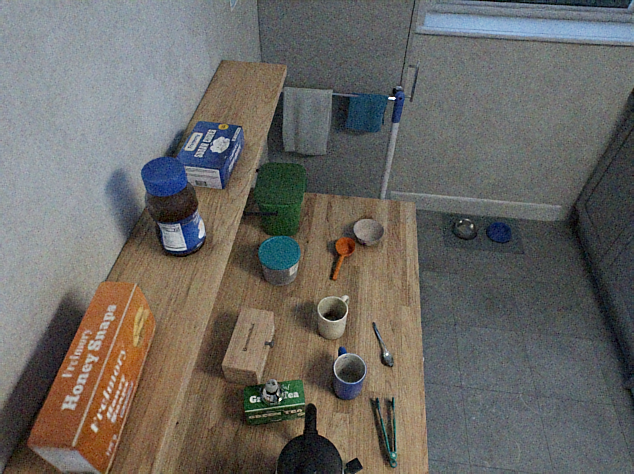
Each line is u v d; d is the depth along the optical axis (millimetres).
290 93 1785
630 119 2285
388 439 1078
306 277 1391
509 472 1887
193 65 1074
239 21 1429
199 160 896
